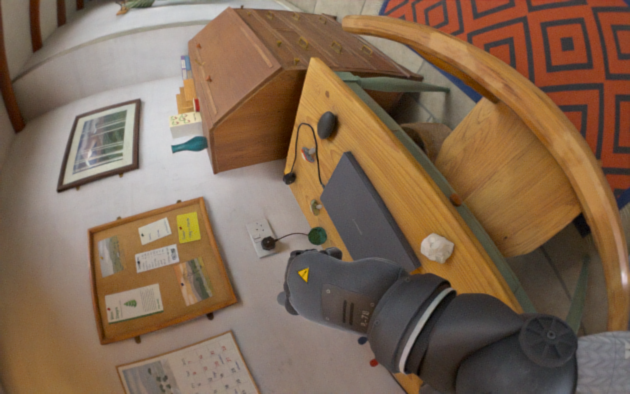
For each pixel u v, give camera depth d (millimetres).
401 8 1034
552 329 66
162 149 979
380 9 1147
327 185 697
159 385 482
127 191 810
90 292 553
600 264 533
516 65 690
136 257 677
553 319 71
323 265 158
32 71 586
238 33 918
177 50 1208
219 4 1530
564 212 397
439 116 1090
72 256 585
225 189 956
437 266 445
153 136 1007
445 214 404
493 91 139
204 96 854
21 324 312
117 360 475
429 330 102
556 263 721
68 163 757
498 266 409
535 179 453
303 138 802
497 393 62
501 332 79
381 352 111
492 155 543
